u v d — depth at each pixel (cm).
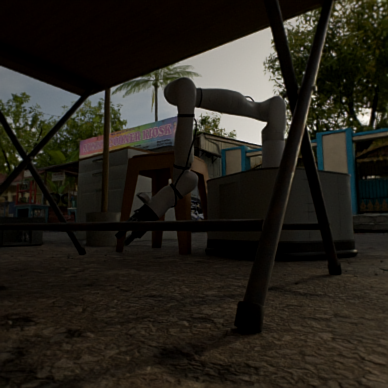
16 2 86.0
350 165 801.4
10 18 92.5
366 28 834.5
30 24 95.2
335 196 112.3
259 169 106.0
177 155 115.3
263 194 104.8
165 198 112.6
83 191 306.6
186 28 97.3
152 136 984.2
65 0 85.3
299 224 70.9
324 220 66.7
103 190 199.1
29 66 114.8
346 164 811.2
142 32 99.2
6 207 1047.1
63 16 91.7
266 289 34.4
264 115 132.9
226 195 123.1
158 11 89.7
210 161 969.8
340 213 112.6
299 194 104.3
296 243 101.4
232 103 121.0
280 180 42.9
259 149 954.4
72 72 124.5
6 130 106.8
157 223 50.1
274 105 128.9
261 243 37.5
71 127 1892.1
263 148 130.6
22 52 110.3
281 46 53.8
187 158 113.9
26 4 86.8
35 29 97.6
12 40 103.3
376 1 915.5
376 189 783.5
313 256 102.8
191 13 90.5
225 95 119.7
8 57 108.8
